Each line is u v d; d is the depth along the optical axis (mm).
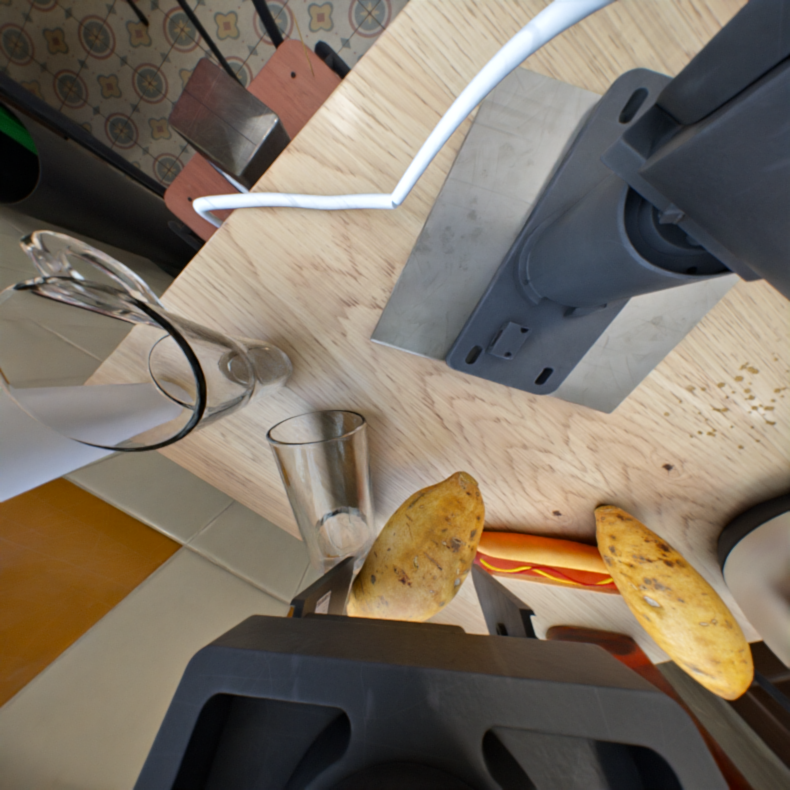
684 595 126
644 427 160
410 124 119
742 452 161
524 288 116
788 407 149
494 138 110
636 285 79
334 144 124
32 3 644
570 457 172
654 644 232
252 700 50
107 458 239
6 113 353
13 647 136
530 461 176
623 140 53
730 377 146
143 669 158
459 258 127
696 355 143
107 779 125
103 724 135
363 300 148
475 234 123
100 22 645
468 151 112
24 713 125
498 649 51
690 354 143
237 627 56
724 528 182
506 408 164
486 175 115
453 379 160
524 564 175
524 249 110
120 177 467
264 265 146
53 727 126
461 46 108
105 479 224
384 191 129
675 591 128
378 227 134
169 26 637
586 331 125
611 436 165
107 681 146
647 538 148
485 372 137
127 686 149
